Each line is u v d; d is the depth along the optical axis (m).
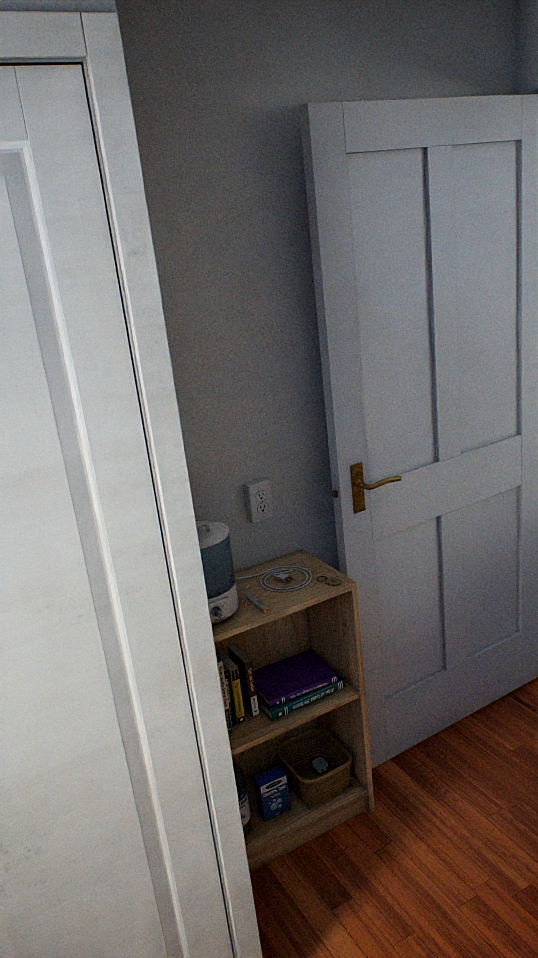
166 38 1.799
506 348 2.420
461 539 2.498
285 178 2.034
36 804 1.403
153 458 1.343
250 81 1.923
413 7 2.098
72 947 1.520
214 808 1.592
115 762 1.465
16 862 1.412
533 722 2.675
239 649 2.173
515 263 2.354
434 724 2.646
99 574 1.359
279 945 1.969
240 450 2.167
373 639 2.393
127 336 1.274
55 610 1.329
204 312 2.013
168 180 1.882
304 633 2.407
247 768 2.426
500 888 2.058
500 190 2.253
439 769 2.507
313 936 1.983
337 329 2.048
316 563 2.239
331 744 2.427
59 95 1.134
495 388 2.437
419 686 2.559
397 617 2.446
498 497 2.566
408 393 2.250
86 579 1.344
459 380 2.346
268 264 2.070
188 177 1.905
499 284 2.340
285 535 2.316
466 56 2.221
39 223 1.169
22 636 1.311
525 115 2.218
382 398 2.203
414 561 2.427
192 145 1.890
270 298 2.098
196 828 1.601
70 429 1.270
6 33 1.067
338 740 2.425
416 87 2.164
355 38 2.036
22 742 1.359
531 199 2.308
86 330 1.238
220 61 1.874
